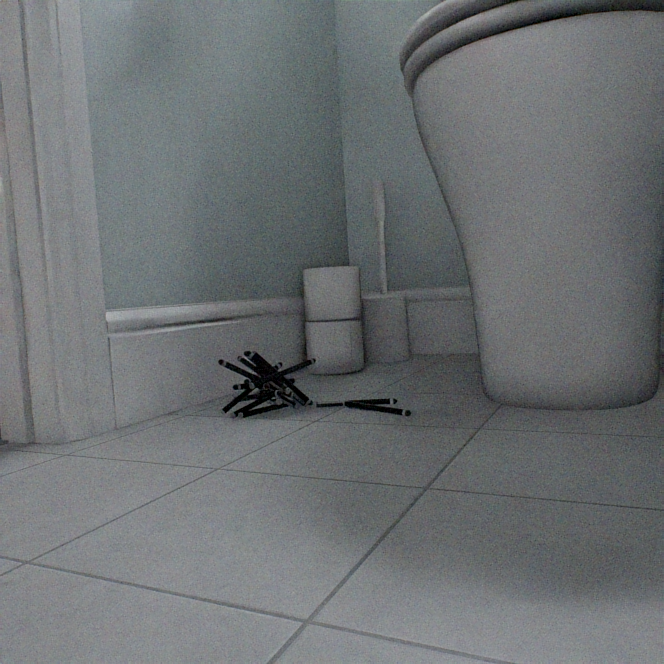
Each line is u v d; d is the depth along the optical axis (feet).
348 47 4.635
